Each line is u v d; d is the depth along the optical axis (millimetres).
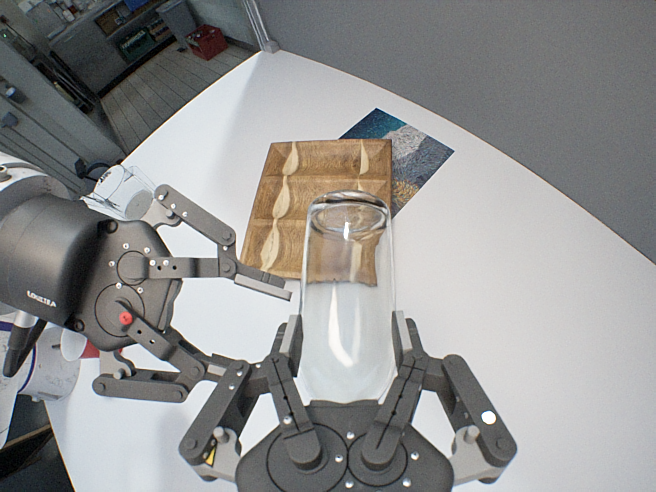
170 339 145
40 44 2224
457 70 501
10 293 99
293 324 167
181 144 769
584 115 362
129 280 139
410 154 608
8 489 1111
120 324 128
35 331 138
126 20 2473
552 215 496
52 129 1476
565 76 343
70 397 507
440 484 75
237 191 649
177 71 2603
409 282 499
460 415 106
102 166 1785
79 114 1552
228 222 618
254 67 874
